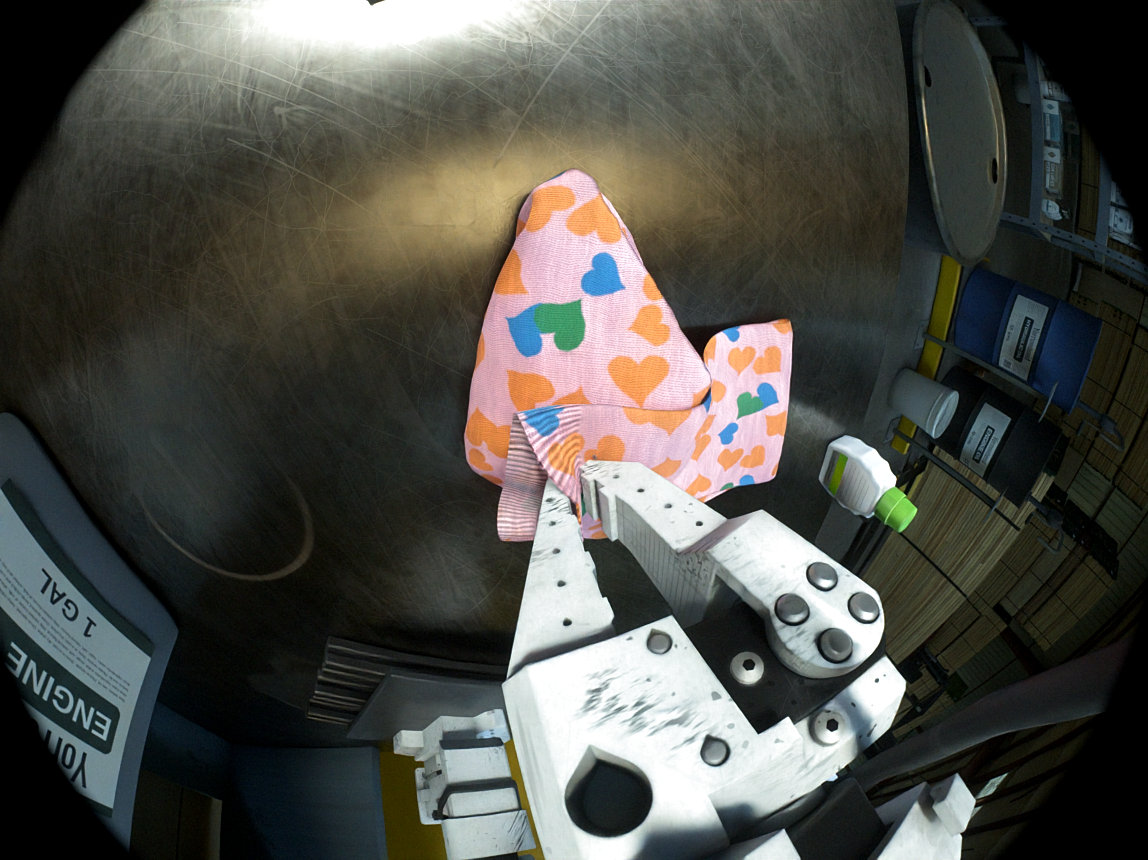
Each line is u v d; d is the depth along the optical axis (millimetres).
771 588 55
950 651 7347
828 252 143
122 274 65
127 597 103
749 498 220
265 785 230
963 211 319
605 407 101
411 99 77
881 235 145
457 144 89
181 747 181
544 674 52
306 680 207
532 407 117
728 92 95
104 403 80
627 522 99
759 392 166
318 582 160
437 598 188
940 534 2184
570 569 79
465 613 201
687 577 76
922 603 2352
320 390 116
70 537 74
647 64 86
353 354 114
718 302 142
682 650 53
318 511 140
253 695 207
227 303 89
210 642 163
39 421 62
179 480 110
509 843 138
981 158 270
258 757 259
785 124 105
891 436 1932
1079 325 621
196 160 61
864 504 195
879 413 1748
